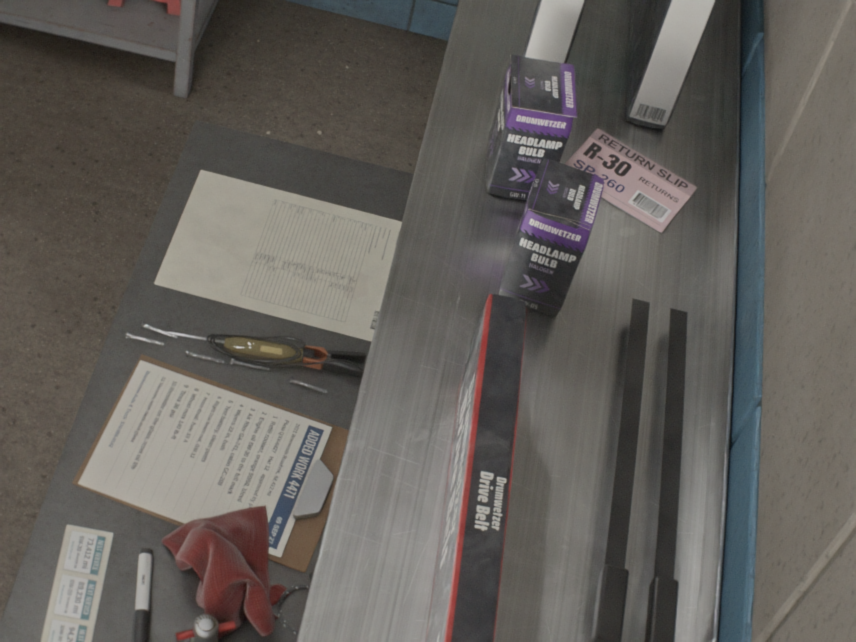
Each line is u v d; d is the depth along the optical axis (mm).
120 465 1839
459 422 978
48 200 3268
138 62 3616
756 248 1079
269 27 3791
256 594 1687
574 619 934
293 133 3551
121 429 1874
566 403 1048
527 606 934
